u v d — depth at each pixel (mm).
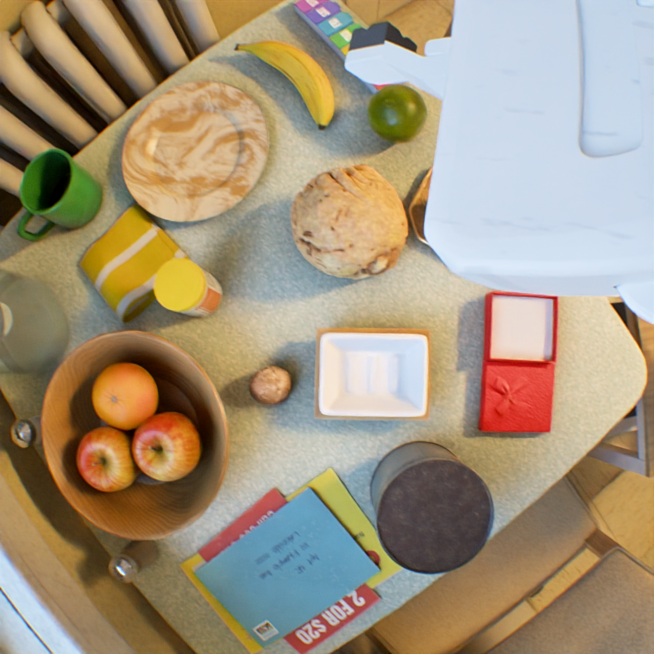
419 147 645
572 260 106
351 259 546
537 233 111
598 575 736
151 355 602
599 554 808
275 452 628
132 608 639
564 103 108
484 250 120
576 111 106
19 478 618
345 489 621
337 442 626
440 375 627
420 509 496
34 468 669
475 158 122
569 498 871
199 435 587
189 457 555
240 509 625
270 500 621
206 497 559
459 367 627
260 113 636
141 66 698
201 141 650
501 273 119
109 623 544
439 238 128
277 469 626
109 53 620
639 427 836
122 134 660
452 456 552
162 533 551
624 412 616
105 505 581
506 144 117
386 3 1357
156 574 622
